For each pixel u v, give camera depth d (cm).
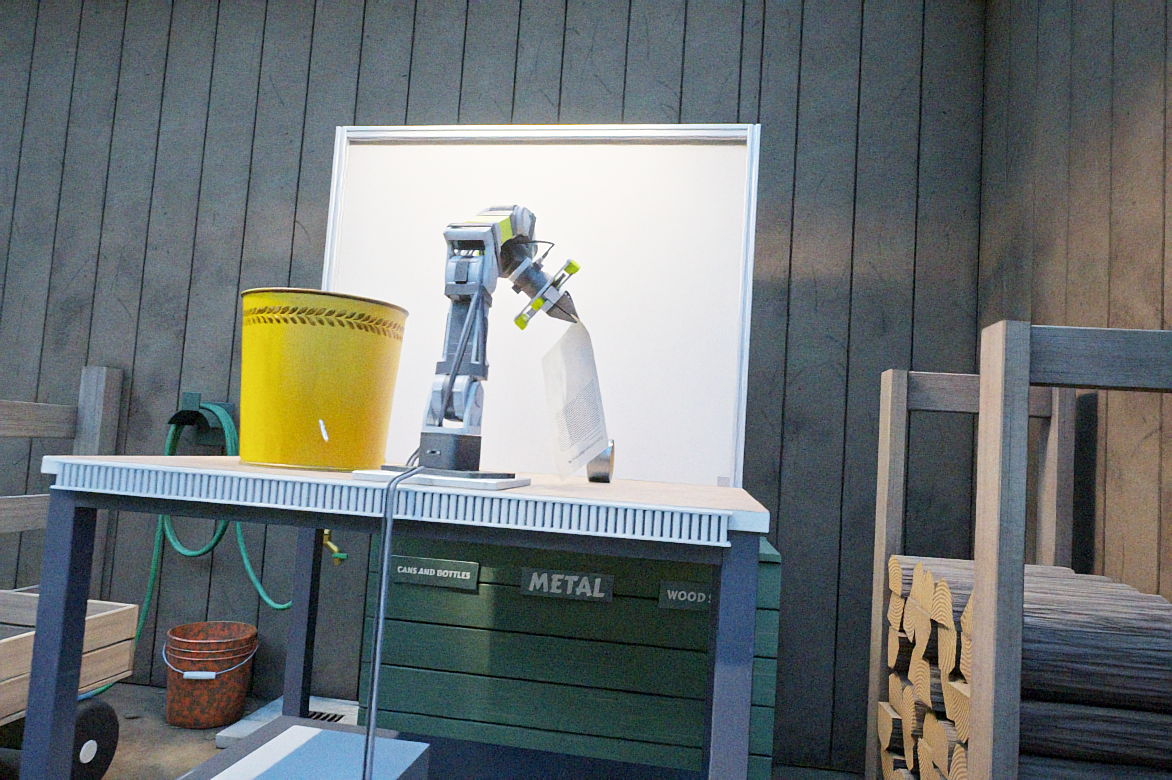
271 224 290.1
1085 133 186.8
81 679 193.3
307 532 201.6
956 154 256.7
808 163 263.4
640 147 201.1
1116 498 164.6
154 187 298.3
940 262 254.8
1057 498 173.3
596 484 156.0
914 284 256.3
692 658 210.6
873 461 253.0
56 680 121.8
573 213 202.7
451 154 209.6
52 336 299.6
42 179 305.7
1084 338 116.5
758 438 258.8
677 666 211.0
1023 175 222.0
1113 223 171.9
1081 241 186.0
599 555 216.3
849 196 260.6
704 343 194.4
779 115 266.1
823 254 260.4
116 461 122.1
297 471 129.0
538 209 204.3
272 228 289.9
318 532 202.9
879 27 263.6
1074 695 121.3
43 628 122.8
